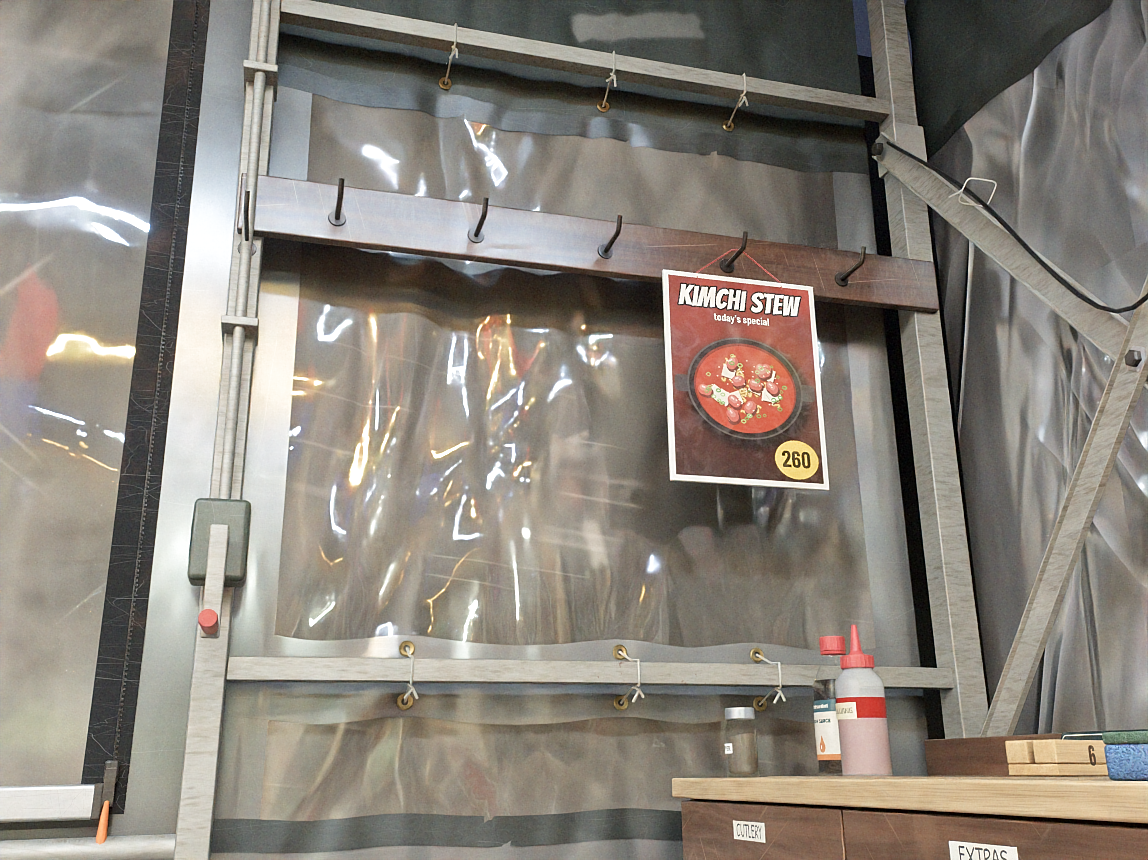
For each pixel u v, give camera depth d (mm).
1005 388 3775
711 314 1644
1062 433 3785
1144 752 743
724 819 1310
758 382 1632
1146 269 3750
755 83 1883
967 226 1689
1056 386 3838
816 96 1912
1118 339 1369
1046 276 1506
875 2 2026
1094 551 3677
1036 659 1448
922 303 1813
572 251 1660
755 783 1222
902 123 1929
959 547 1711
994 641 3470
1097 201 4148
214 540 1334
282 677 1390
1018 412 3760
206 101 1629
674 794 1454
